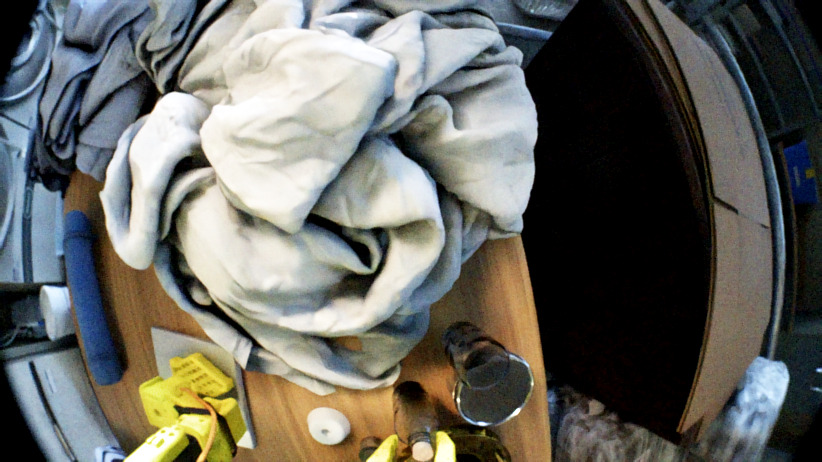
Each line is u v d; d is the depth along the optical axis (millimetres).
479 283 275
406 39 173
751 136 291
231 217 157
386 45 174
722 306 194
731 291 202
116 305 199
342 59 129
